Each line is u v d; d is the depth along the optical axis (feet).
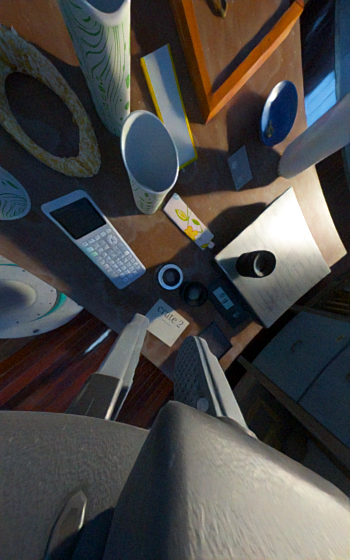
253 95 1.110
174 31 0.936
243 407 4.021
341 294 5.166
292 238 1.258
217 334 1.299
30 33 0.788
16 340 2.934
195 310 1.205
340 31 4.147
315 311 4.567
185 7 0.885
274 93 1.110
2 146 0.777
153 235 1.008
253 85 1.101
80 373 3.329
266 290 1.262
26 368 3.042
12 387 3.036
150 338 1.106
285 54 1.139
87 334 3.251
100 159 0.873
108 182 0.892
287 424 4.518
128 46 0.649
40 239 0.833
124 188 0.920
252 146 1.159
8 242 0.806
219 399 0.192
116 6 0.685
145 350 1.105
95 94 0.744
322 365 3.641
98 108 0.799
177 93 0.952
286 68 1.154
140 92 0.907
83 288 0.917
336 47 4.174
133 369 0.173
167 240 1.045
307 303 5.347
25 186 0.801
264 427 4.282
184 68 0.965
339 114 0.962
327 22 4.028
